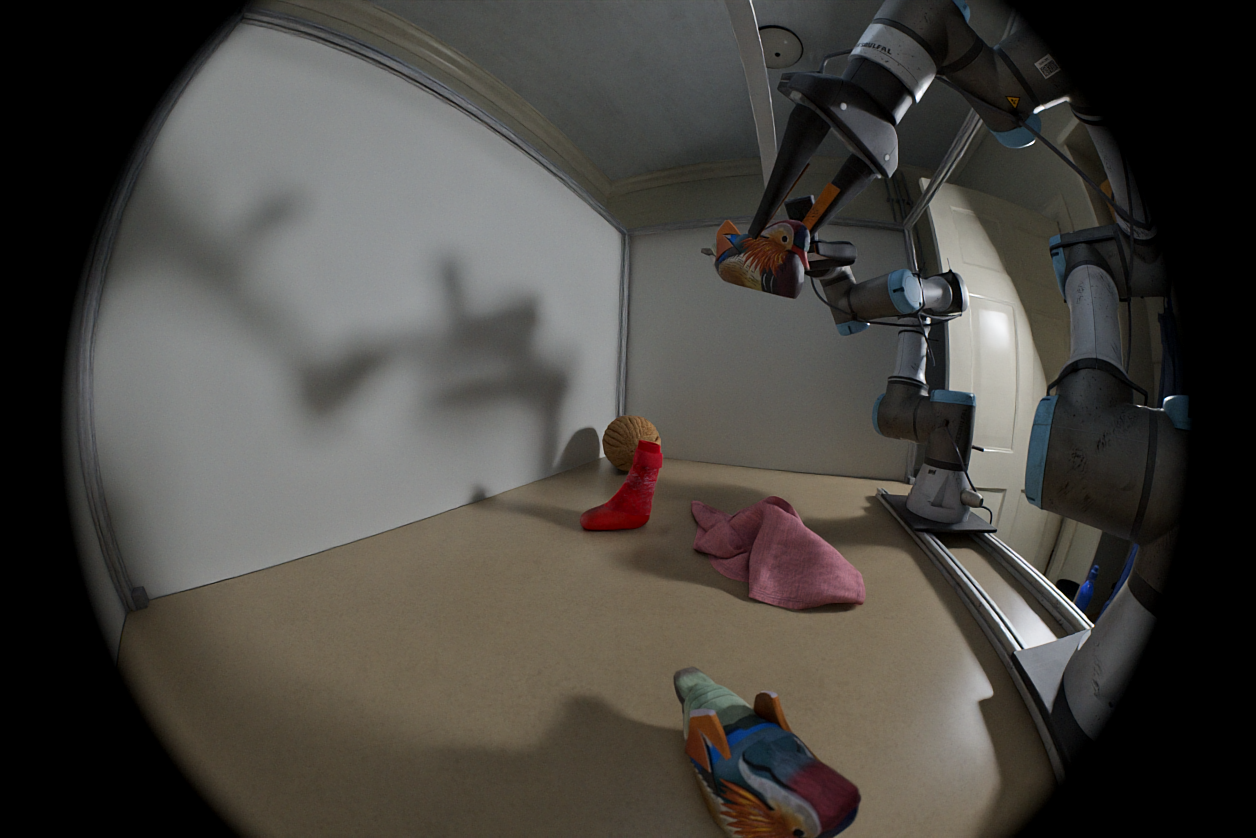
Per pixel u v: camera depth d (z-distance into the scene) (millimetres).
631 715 151
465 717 130
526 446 631
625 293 932
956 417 327
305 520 246
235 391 164
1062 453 74
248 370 177
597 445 894
